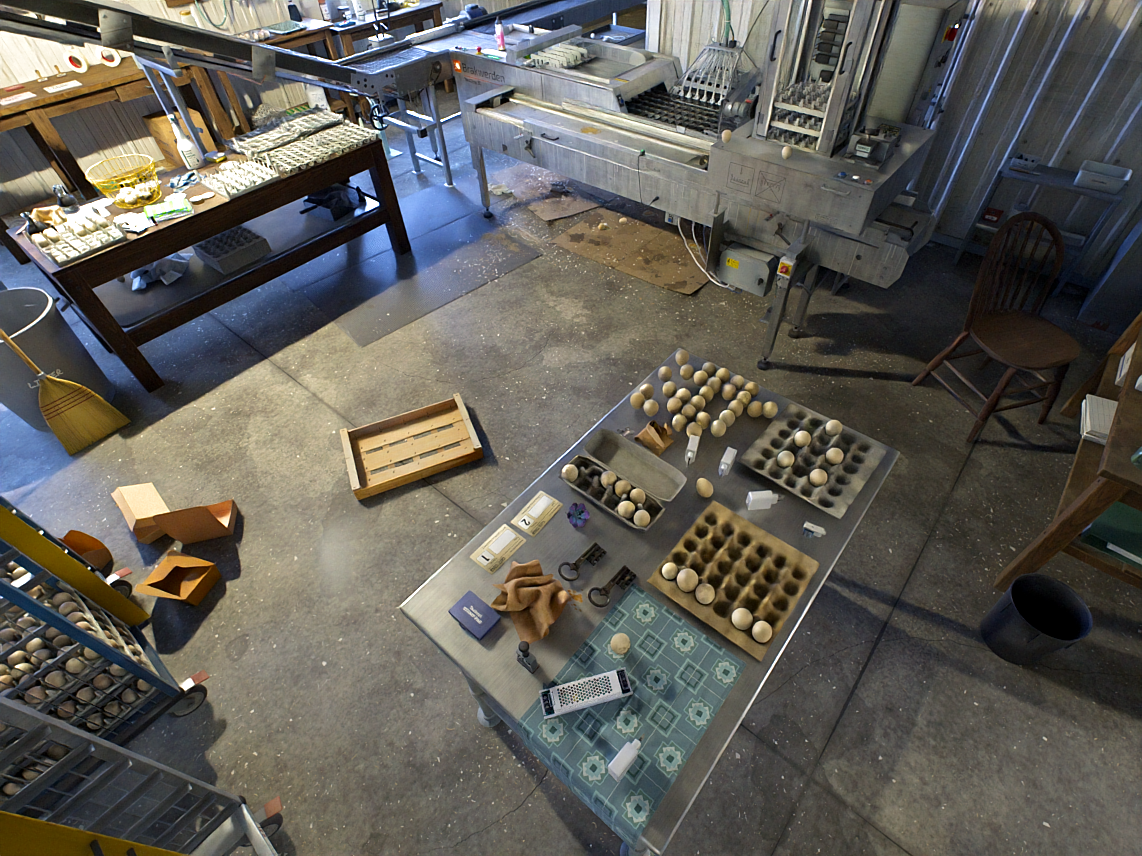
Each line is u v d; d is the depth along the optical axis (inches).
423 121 175.74
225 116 182.96
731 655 49.94
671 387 69.35
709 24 161.52
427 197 181.34
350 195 150.72
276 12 197.26
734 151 102.76
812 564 54.64
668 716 46.80
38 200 172.50
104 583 74.86
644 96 148.03
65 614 68.23
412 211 175.45
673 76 150.32
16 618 69.20
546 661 50.08
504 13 191.74
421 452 110.56
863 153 96.35
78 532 94.38
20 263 161.10
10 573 72.06
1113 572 75.39
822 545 56.93
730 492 61.52
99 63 169.13
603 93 139.26
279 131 139.88
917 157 104.28
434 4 221.76
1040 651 76.75
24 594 54.75
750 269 117.45
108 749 48.35
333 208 141.48
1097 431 86.68
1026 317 106.11
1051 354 98.96
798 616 52.15
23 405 110.70
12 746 41.68
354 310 142.13
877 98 116.37
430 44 174.67
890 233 100.72
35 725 42.37
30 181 169.27
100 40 108.99
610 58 160.90
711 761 44.57
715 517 58.78
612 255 155.65
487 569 56.16
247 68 134.06
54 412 108.55
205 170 129.34
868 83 100.47
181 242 115.81
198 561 91.64
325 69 141.29
